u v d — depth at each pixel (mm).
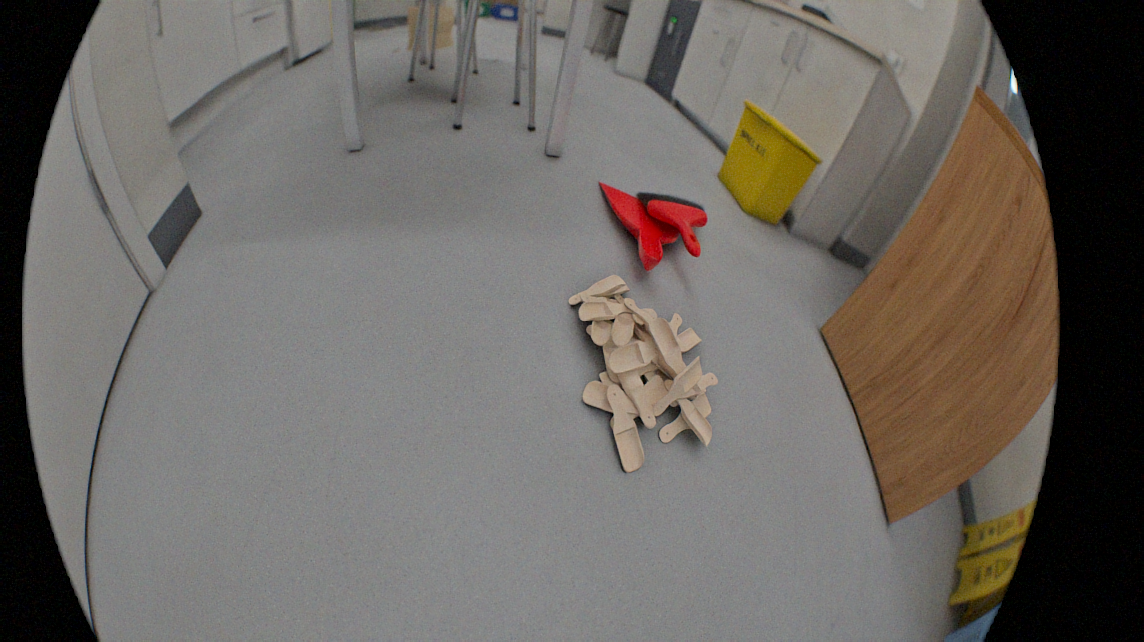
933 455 227
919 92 360
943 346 235
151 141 205
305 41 1203
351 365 341
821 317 648
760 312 573
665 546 291
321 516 237
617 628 235
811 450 393
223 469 216
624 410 357
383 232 481
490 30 2361
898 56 392
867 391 435
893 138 544
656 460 351
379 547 240
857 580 248
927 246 271
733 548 293
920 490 240
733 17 951
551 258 519
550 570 263
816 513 325
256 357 306
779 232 888
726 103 1148
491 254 496
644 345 380
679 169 923
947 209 204
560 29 2710
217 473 210
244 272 372
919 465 258
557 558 271
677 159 982
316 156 599
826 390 487
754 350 500
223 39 574
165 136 243
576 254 538
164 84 340
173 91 403
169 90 379
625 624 237
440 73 1118
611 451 349
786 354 517
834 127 629
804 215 854
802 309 636
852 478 368
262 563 184
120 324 187
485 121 824
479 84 1064
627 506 313
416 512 270
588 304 423
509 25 2944
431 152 665
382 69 1119
